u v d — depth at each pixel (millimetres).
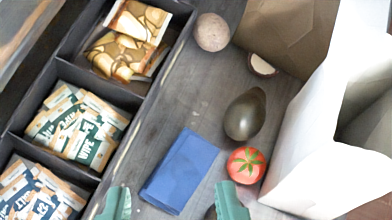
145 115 700
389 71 596
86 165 629
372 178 502
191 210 668
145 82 732
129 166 680
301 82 799
